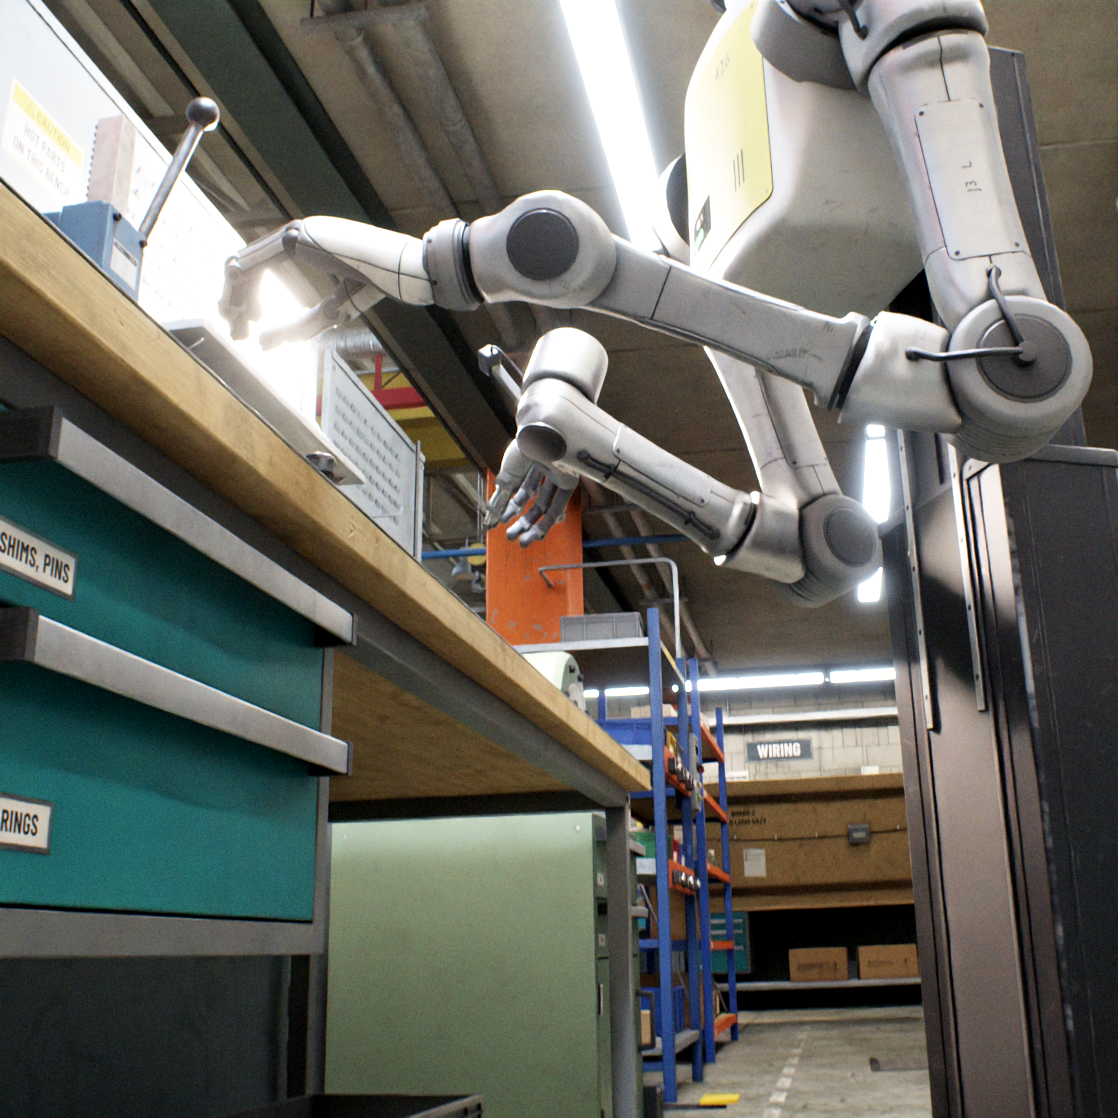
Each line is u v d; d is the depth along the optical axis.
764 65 1.161
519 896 2.699
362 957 2.702
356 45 3.251
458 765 2.171
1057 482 1.094
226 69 3.311
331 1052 2.649
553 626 6.233
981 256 0.954
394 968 2.687
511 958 2.662
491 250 0.900
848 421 0.960
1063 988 0.954
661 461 1.316
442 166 4.013
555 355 1.306
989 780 1.070
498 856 2.731
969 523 1.125
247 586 0.902
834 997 11.105
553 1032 2.605
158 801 0.755
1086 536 1.085
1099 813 1.005
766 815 9.128
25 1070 1.707
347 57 3.324
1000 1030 1.027
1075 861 0.987
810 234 1.120
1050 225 1.204
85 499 0.703
